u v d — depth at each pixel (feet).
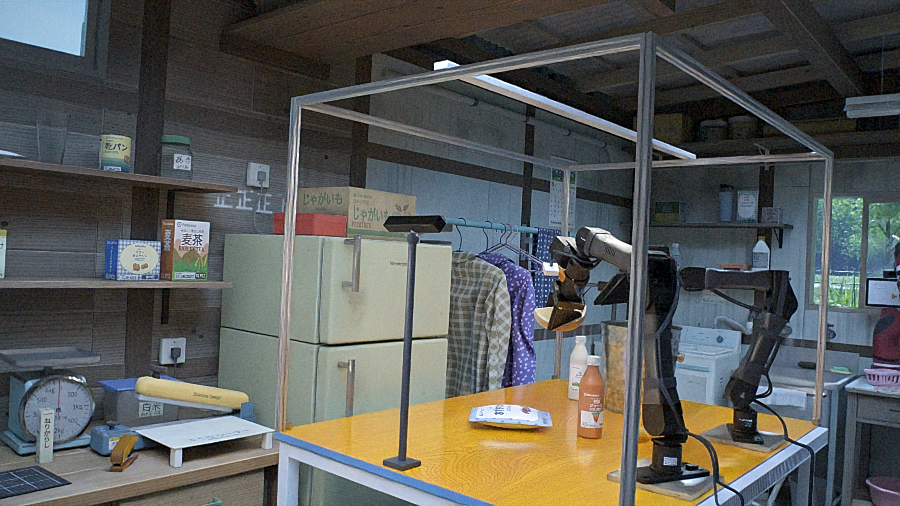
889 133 11.835
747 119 13.649
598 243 5.397
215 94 7.880
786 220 13.806
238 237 7.647
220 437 5.958
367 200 7.660
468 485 4.536
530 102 5.462
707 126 14.247
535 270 10.715
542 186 13.098
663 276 5.090
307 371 6.785
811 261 13.530
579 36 12.055
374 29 7.469
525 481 4.674
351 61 9.415
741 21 11.283
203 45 7.741
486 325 8.830
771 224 13.304
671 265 4.991
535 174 12.916
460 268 9.234
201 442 5.774
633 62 13.432
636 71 13.302
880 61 12.364
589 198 14.476
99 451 5.749
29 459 5.565
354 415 6.866
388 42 7.908
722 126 14.164
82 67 6.755
